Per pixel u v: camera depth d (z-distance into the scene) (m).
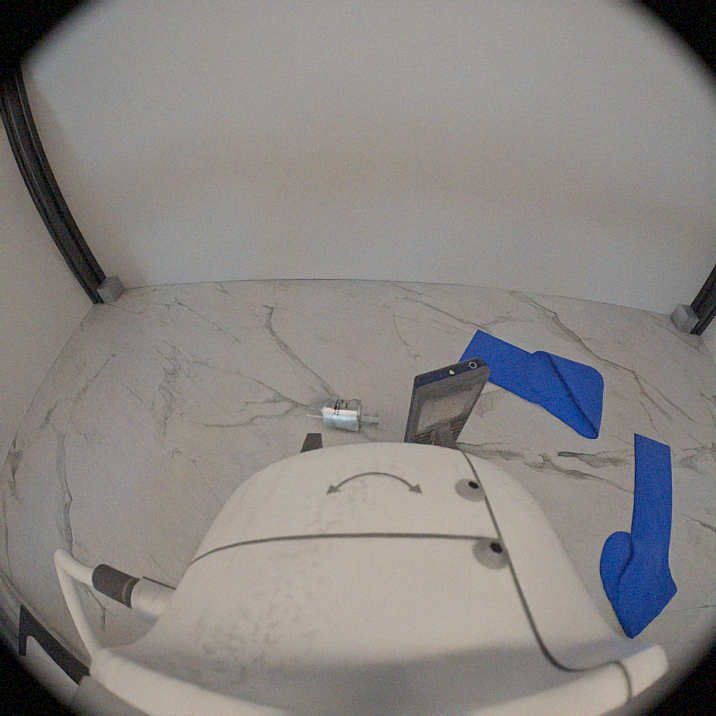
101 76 0.166
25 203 0.243
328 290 0.408
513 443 0.260
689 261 0.269
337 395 0.305
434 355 0.330
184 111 0.233
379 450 0.054
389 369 0.321
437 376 0.177
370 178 0.302
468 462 0.052
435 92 0.215
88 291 0.425
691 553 0.145
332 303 0.391
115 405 0.306
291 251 0.391
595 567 0.174
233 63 0.195
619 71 0.133
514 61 0.170
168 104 0.223
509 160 0.257
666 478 0.204
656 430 0.242
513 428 0.269
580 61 0.144
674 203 0.219
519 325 0.352
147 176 0.297
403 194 0.313
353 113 0.244
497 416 0.279
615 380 0.291
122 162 0.274
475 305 0.377
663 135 0.163
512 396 0.291
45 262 0.320
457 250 0.361
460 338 0.343
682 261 0.275
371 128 0.255
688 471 0.202
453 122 0.238
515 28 0.140
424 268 0.391
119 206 0.330
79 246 0.368
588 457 0.240
